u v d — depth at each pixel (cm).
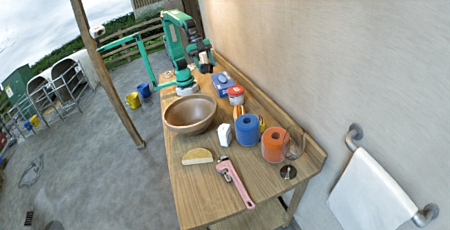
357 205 37.5
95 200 157.6
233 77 136.3
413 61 20.5
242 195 59.5
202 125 80.6
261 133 84.9
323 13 41.6
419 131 21.9
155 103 304.3
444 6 7.8
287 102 80.7
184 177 72.1
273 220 106.8
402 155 27.5
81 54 417.0
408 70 22.5
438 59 13.9
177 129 79.9
